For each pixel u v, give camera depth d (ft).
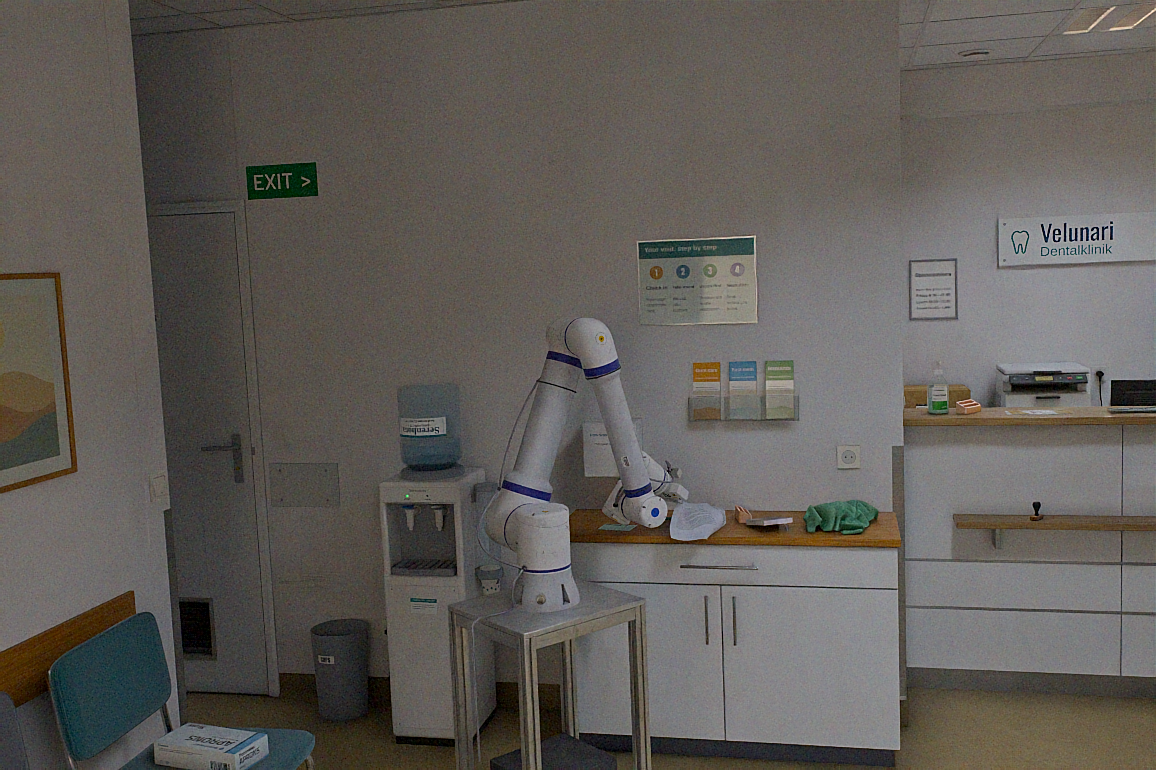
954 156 21.104
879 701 12.461
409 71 14.172
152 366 11.237
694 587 12.771
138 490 10.985
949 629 14.698
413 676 13.626
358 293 14.656
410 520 13.568
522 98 13.899
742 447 13.794
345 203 14.555
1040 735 13.353
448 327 14.442
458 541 13.335
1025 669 14.547
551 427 11.530
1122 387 14.826
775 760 12.958
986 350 21.368
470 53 13.977
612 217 13.823
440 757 13.398
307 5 13.618
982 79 20.180
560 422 11.582
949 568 14.611
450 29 13.998
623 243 13.829
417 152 14.269
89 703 9.385
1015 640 14.533
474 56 13.970
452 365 14.488
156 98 14.963
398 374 14.663
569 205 13.922
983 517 14.267
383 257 14.526
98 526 10.395
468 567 13.534
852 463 13.499
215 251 14.990
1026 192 20.905
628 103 13.625
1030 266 21.033
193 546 15.563
